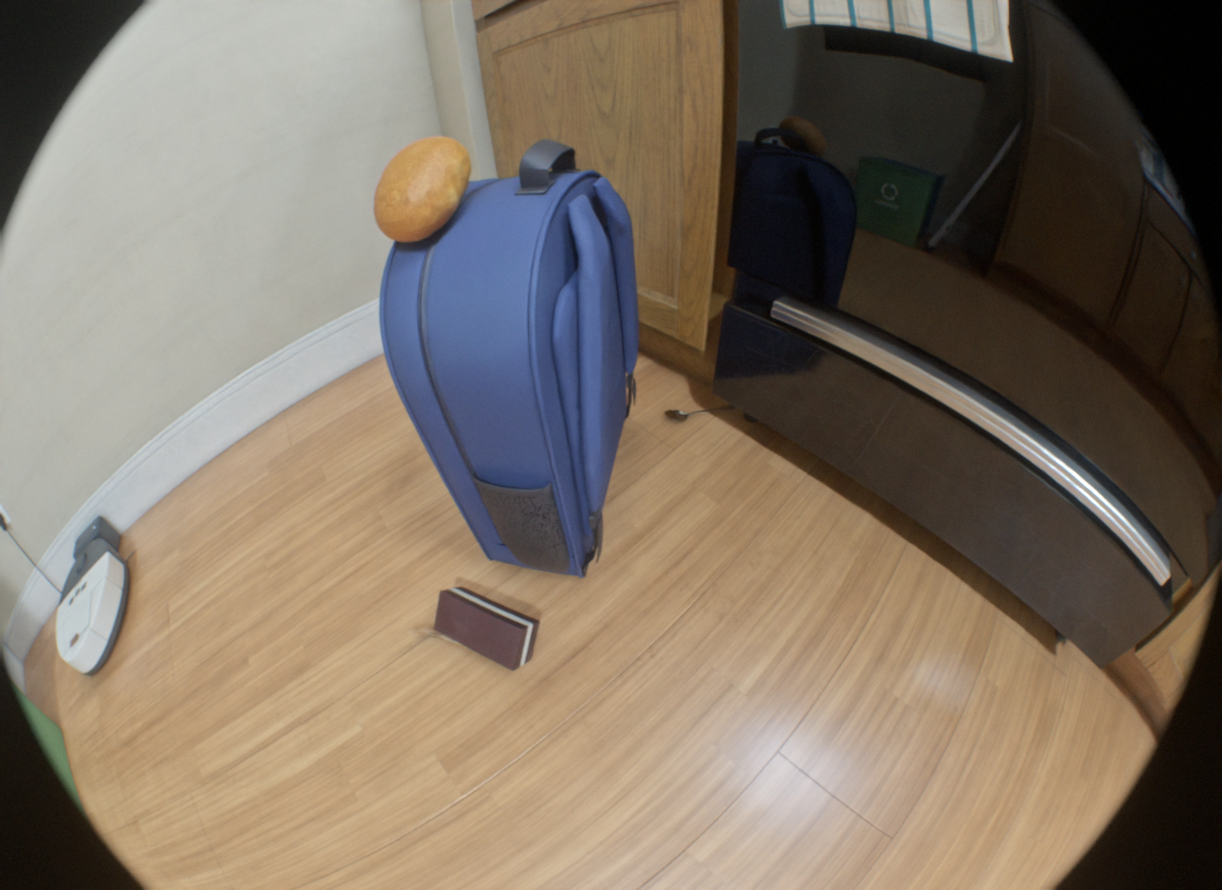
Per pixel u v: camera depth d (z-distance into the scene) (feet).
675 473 2.031
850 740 1.081
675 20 1.008
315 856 0.797
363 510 1.989
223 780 0.918
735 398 1.884
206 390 2.194
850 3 0.471
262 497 2.093
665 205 1.643
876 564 1.559
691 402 2.400
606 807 1.042
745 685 1.299
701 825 0.967
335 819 0.936
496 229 0.829
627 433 2.254
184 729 1.030
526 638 1.340
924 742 0.991
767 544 1.704
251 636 1.454
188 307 1.832
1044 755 0.699
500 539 1.523
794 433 1.703
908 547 1.588
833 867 0.757
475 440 1.089
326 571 1.728
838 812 0.904
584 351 1.001
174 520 1.975
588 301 0.943
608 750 1.184
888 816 0.835
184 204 1.460
